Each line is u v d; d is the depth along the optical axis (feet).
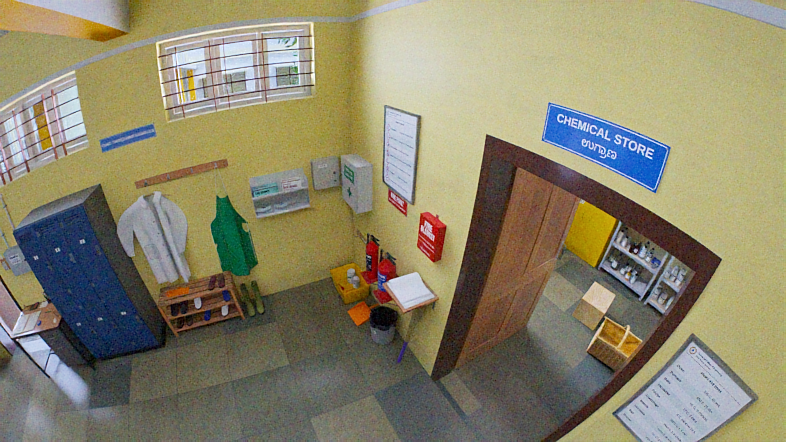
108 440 4.732
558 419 6.398
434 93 5.033
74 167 5.250
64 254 4.966
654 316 9.143
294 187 8.785
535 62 3.011
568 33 2.435
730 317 1.352
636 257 10.161
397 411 7.119
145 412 5.972
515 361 8.343
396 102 6.289
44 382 5.189
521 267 6.766
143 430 5.464
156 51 5.199
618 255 12.069
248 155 7.982
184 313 8.400
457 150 4.930
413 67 5.348
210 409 6.619
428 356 7.886
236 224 8.461
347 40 7.489
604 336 8.598
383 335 8.769
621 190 2.497
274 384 7.643
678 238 1.931
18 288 5.013
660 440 1.934
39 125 6.687
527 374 7.876
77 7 1.999
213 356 8.205
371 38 6.453
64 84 4.341
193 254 8.574
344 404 7.271
